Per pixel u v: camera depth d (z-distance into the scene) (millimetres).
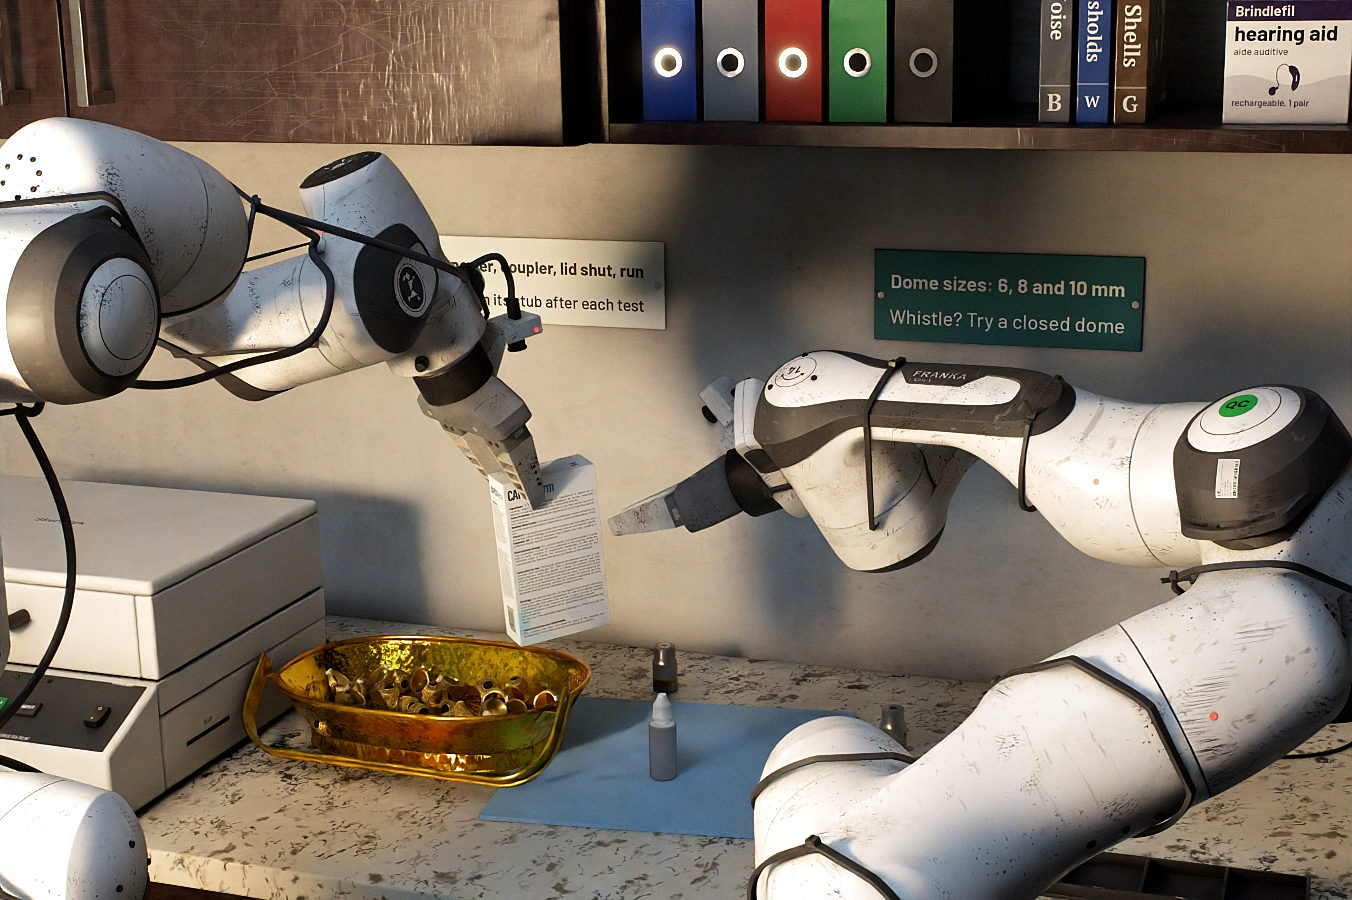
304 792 1808
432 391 1662
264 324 1526
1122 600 1986
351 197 1549
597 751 1878
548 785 1803
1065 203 1916
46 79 1883
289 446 2275
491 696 1931
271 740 1931
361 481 2253
